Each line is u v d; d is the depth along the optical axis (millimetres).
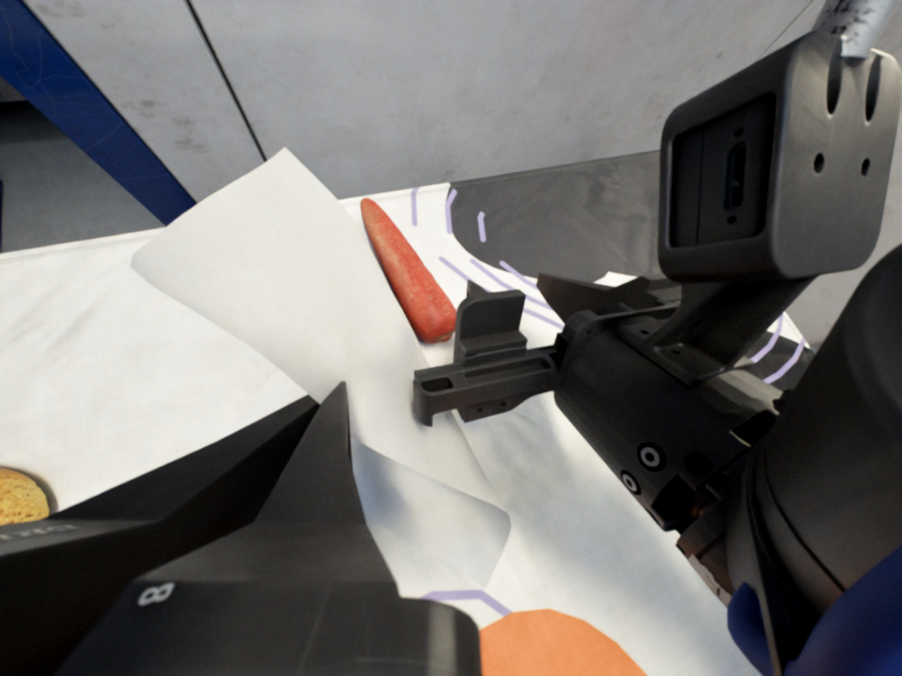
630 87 456
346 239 197
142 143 303
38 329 220
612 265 332
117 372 220
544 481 246
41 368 213
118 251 247
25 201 1123
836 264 71
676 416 88
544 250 322
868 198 72
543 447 255
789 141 58
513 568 222
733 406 83
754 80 60
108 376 218
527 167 536
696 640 228
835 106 62
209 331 239
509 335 130
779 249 62
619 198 368
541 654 209
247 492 60
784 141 58
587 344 117
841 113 63
